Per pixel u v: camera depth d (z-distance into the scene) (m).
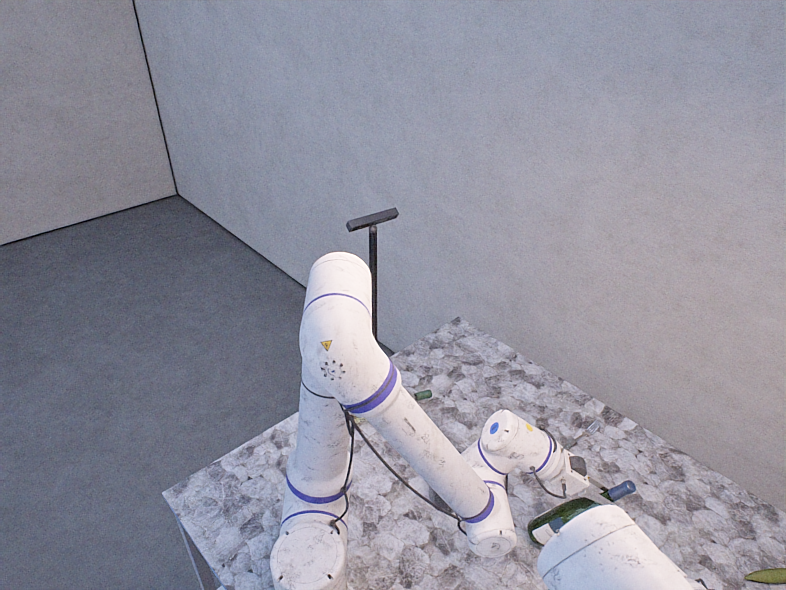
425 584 1.417
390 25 2.407
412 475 1.687
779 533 1.543
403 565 1.457
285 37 3.015
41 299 3.870
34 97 4.159
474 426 1.848
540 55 1.935
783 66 1.437
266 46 3.186
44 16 3.983
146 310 3.778
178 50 4.065
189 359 3.379
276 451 1.755
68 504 2.559
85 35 4.201
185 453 2.803
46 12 3.981
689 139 1.676
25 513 2.519
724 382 1.892
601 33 1.750
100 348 3.453
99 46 4.294
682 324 1.925
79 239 4.560
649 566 0.546
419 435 0.988
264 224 4.112
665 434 2.156
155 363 3.346
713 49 1.539
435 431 1.023
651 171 1.800
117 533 2.445
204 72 3.890
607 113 1.835
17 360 3.355
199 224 4.793
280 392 3.159
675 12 1.574
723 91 1.560
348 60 2.701
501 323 2.608
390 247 3.037
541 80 1.969
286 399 3.115
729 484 1.673
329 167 3.181
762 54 1.461
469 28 2.110
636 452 1.767
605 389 2.293
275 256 4.183
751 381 1.821
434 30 2.238
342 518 1.288
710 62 1.557
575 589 0.561
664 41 1.624
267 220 4.048
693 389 1.990
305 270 3.903
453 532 1.535
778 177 1.541
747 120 1.544
